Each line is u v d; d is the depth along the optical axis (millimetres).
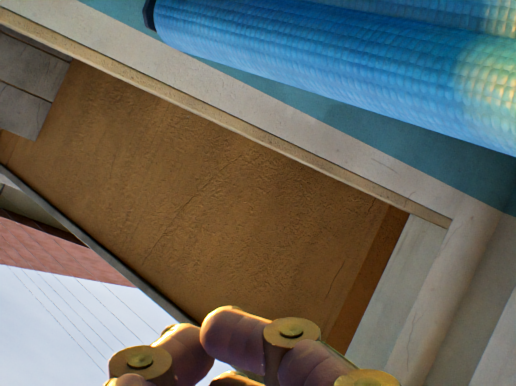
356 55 1892
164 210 5573
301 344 190
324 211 4459
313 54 2015
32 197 7002
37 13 2807
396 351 3700
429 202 3610
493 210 3761
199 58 3067
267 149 4991
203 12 2429
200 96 3098
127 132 6265
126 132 6276
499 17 1653
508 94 1551
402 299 3739
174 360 202
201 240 5173
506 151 1625
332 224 4384
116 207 6032
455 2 1747
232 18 2307
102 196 6228
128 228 5825
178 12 2540
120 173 6145
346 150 3393
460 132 1697
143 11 2797
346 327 4185
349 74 1915
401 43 1797
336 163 3386
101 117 6642
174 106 5902
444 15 1769
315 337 193
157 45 2994
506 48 1603
